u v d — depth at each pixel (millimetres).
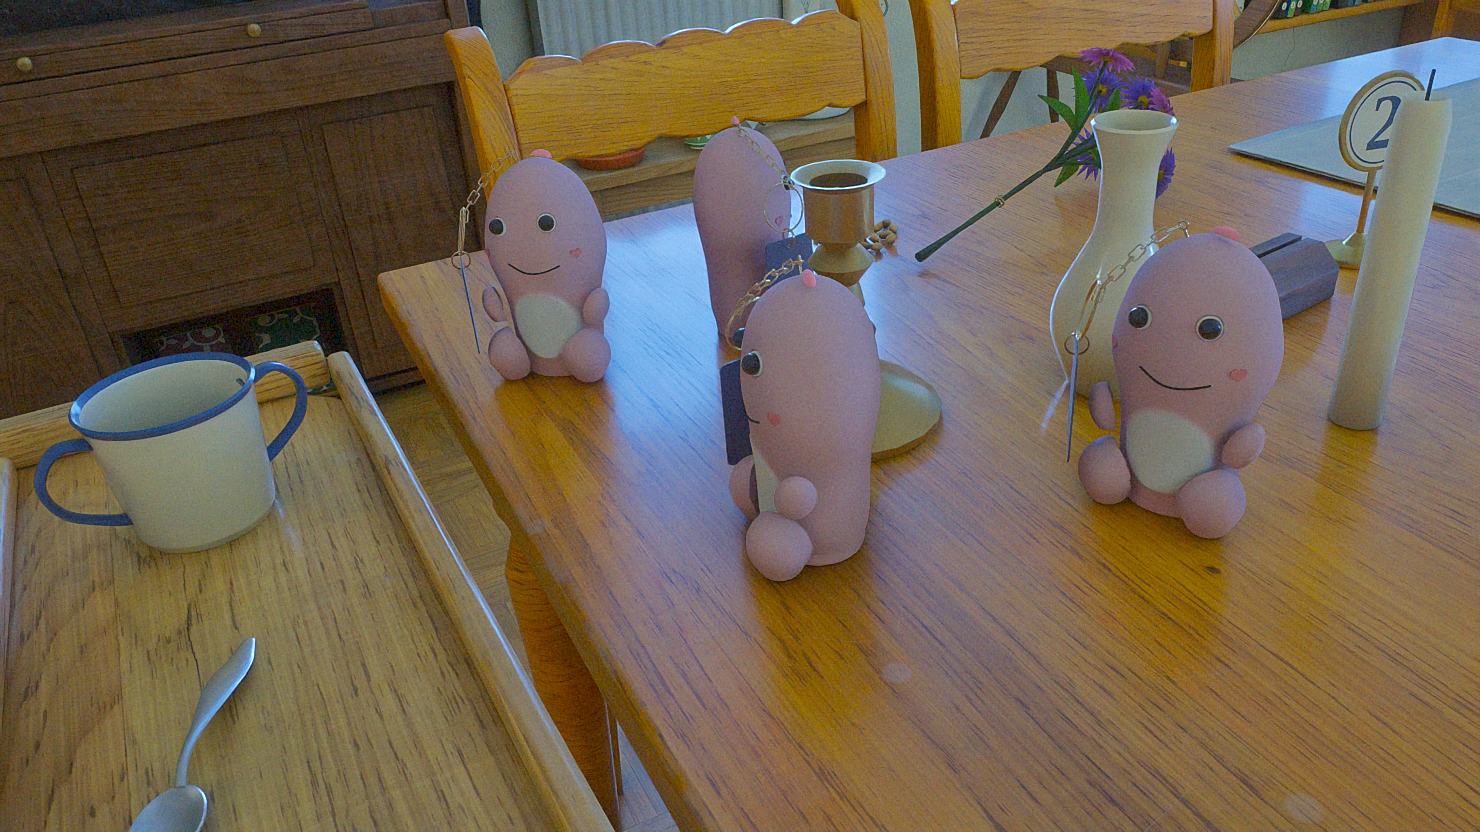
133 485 441
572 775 320
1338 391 500
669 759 358
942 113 1110
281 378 574
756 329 400
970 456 503
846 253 494
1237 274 400
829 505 421
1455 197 730
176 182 1892
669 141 2225
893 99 1067
